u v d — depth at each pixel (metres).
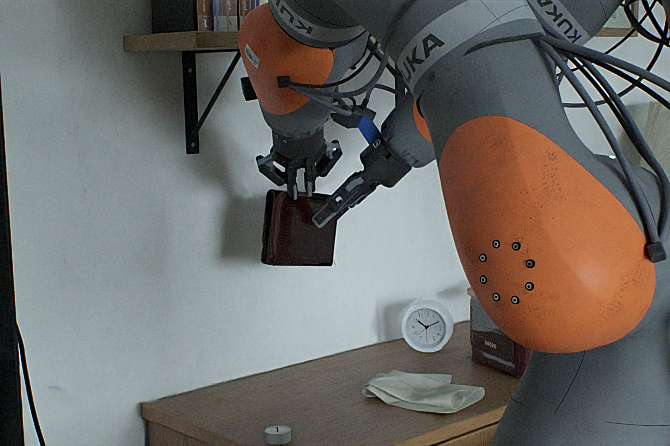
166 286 1.769
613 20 2.507
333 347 2.027
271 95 1.434
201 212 1.802
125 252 1.712
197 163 1.788
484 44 0.960
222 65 1.804
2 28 1.546
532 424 0.973
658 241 0.890
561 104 0.958
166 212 1.756
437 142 0.984
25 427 1.624
